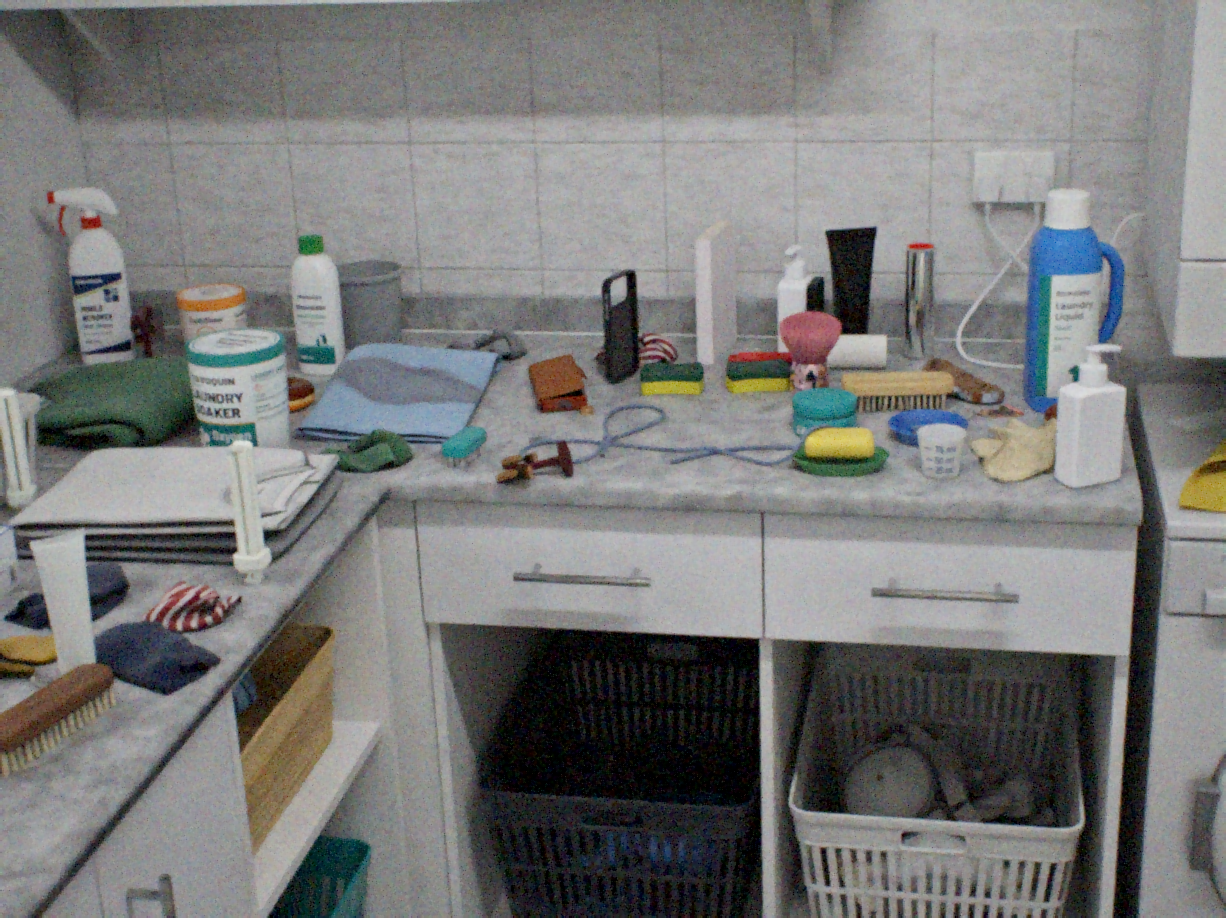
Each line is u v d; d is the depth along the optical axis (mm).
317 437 2455
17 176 2756
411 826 2528
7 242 2733
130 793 1622
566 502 2282
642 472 2298
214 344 2378
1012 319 2749
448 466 2346
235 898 1920
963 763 2757
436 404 2525
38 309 2829
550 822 2530
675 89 2737
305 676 2234
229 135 2896
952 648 2891
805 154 2734
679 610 2331
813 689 2771
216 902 1871
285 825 2188
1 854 1516
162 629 1869
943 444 2212
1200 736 2301
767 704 2376
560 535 2325
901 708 3018
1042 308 2399
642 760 2740
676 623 2338
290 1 2538
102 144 2943
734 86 2719
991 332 2762
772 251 2795
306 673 2237
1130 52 2597
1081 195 2364
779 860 2528
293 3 2538
